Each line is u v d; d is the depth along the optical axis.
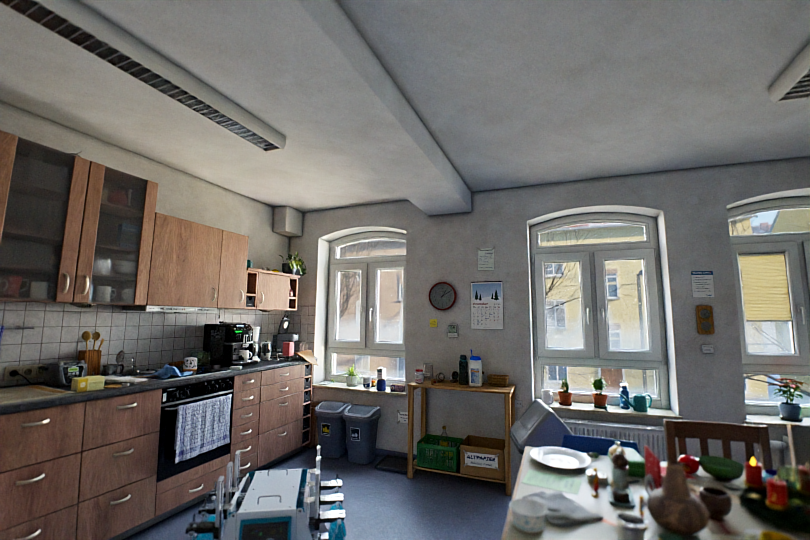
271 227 4.229
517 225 3.497
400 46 1.692
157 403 2.345
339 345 4.300
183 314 3.161
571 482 1.458
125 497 2.126
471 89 2.014
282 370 3.456
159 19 1.519
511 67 1.826
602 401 3.093
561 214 3.485
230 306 3.225
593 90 1.996
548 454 1.755
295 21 1.292
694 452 2.762
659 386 3.100
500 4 1.447
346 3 1.451
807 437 1.555
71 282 2.132
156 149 2.766
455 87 1.998
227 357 3.123
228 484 1.912
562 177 3.272
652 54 1.700
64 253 2.105
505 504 2.735
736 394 2.709
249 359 3.321
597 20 1.511
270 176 3.322
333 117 1.941
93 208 2.257
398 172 2.689
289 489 1.968
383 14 1.506
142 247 2.536
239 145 2.708
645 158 2.841
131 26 1.552
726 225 2.867
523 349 3.339
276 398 3.374
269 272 3.676
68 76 1.879
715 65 1.754
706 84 1.905
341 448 3.681
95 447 2.000
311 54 1.463
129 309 2.617
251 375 3.100
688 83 1.904
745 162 2.857
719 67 1.767
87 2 1.417
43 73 1.847
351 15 1.512
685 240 2.964
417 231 3.880
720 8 1.417
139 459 2.217
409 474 3.190
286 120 2.356
